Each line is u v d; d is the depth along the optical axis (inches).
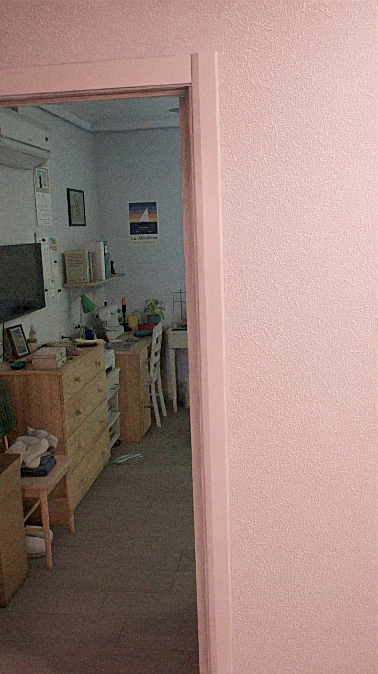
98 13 61.67
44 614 108.04
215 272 64.21
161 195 225.42
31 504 140.53
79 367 146.10
